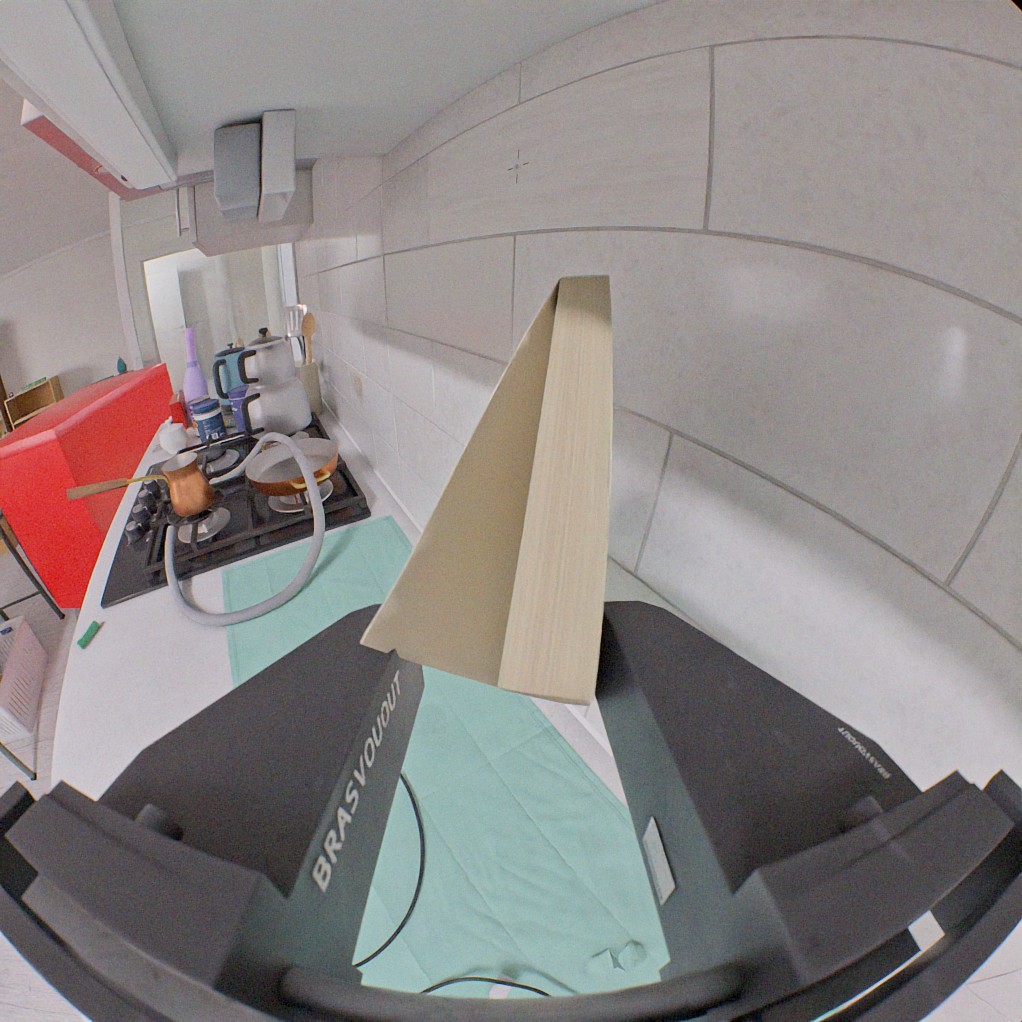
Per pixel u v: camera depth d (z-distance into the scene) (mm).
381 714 61
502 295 276
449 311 350
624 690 69
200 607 458
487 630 123
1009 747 57
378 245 453
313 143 281
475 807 292
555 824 279
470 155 242
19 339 2145
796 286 115
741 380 153
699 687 59
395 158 341
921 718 101
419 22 109
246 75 121
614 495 247
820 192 88
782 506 153
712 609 204
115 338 3088
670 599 230
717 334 154
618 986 154
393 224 396
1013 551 64
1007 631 67
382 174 384
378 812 54
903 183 60
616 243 179
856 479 120
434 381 424
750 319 138
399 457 620
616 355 209
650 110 123
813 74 59
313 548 521
